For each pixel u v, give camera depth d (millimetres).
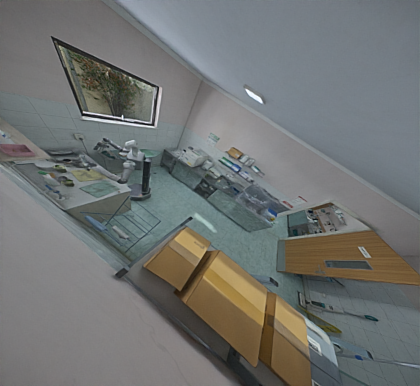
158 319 369
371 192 1793
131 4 746
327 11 191
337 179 1906
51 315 125
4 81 922
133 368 142
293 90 507
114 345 151
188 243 622
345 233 2345
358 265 2386
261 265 2574
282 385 510
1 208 254
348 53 231
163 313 482
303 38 259
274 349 481
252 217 2643
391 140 413
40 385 77
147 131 2174
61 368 93
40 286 148
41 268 179
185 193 3088
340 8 178
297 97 546
